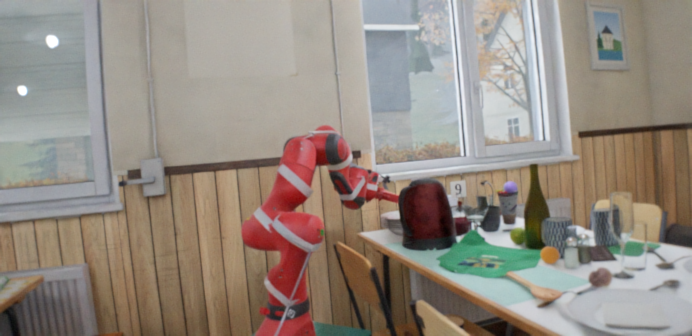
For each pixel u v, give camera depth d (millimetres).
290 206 1213
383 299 1104
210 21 1861
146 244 1783
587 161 2491
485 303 958
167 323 1805
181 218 1825
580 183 2473
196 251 1843
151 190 1742
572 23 2464
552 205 2285
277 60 1948
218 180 1872
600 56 2511
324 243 2012
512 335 1925
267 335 1081
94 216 1722
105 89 1819
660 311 746
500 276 1104
